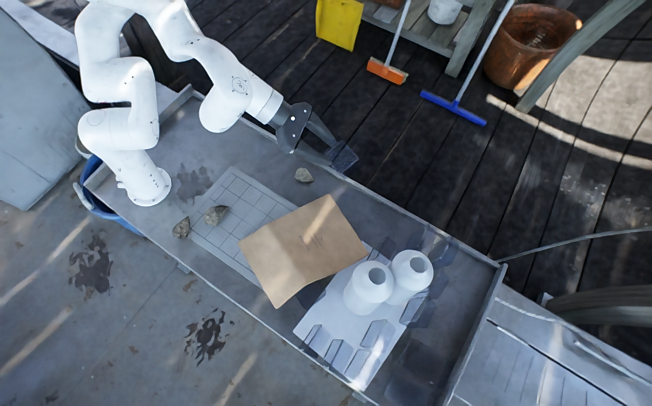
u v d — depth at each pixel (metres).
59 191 1.901
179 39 0.647
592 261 1.739
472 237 1.798
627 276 1.710
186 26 0.653
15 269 1.695
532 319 1.177
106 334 1.560
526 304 1.201
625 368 1.084
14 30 1.443
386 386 0.770
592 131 2.132
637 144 2.079
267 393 1.465
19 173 1.717
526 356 1.122
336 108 2.187
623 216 1.860
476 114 2.178
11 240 1.765
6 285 1.660
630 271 1.722
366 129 2.113
